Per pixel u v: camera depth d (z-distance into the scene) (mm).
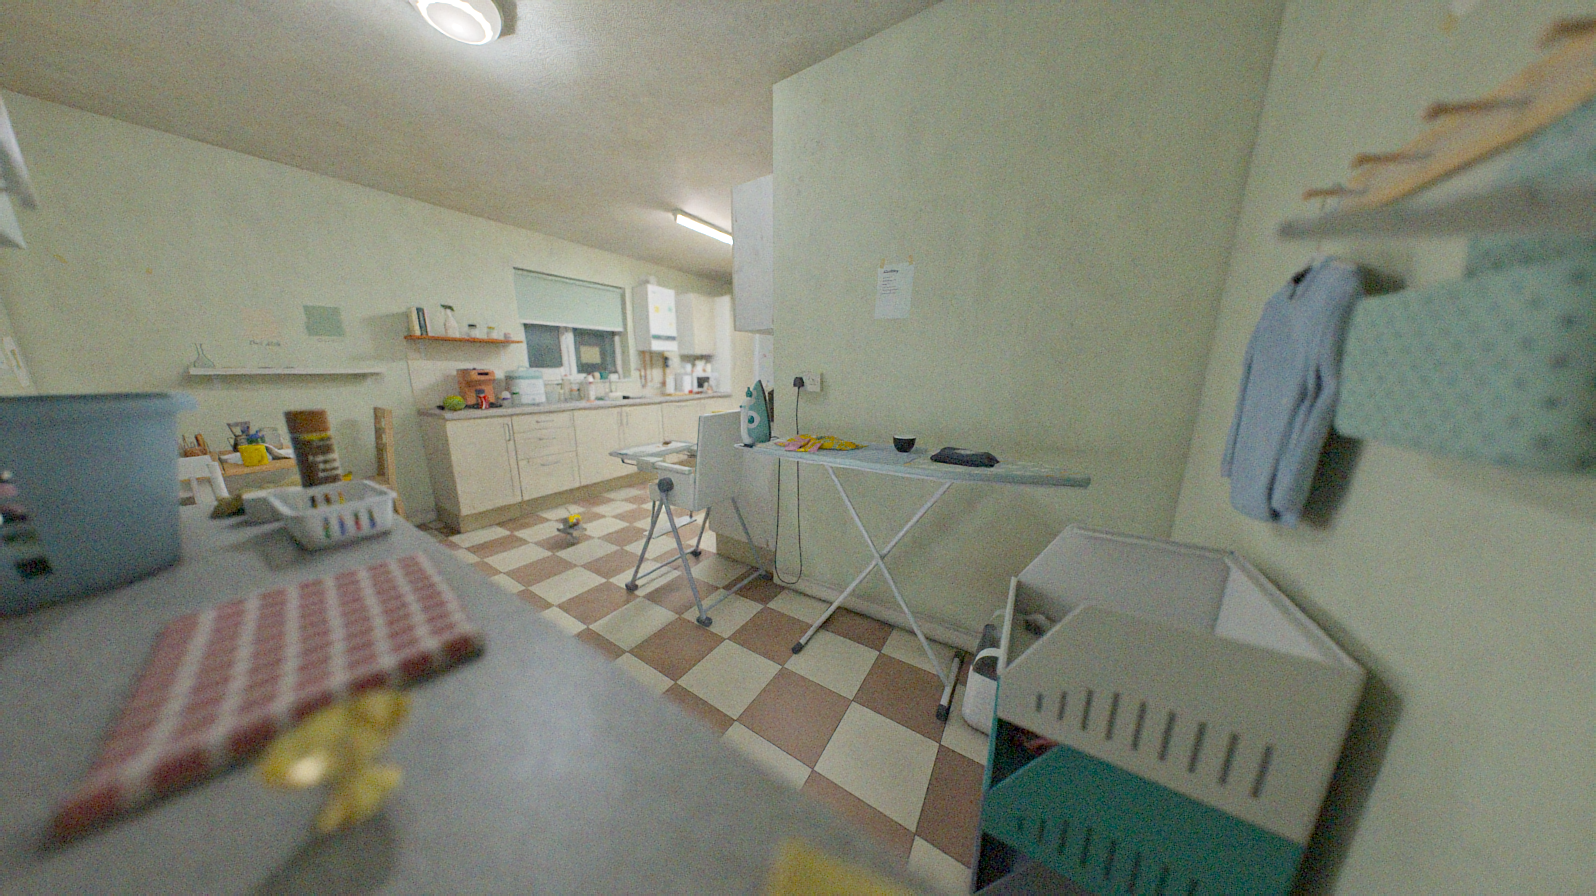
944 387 1570
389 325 2867
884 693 1472
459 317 3202
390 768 285
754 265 2053
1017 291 1382
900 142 1509
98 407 484
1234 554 797
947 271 1494
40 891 222
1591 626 325
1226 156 1069
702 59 1609
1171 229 1150
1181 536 1179
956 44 1360
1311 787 520
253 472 1882
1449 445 358
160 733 312
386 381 2887
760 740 1287
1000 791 756
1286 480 620
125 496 527
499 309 3429
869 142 1571
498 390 3483
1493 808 373
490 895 219
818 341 1845
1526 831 348
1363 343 456
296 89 1767
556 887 222
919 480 1689
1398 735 469
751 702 1435
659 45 1539
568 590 2175
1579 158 345
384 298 2831
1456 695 415
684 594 2130
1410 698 461
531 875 227
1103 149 1201
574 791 273
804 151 1727
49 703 348
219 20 1420
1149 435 1253
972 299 1463
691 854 237
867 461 1349
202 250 2208
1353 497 579
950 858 974
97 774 280
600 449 3750
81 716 335
